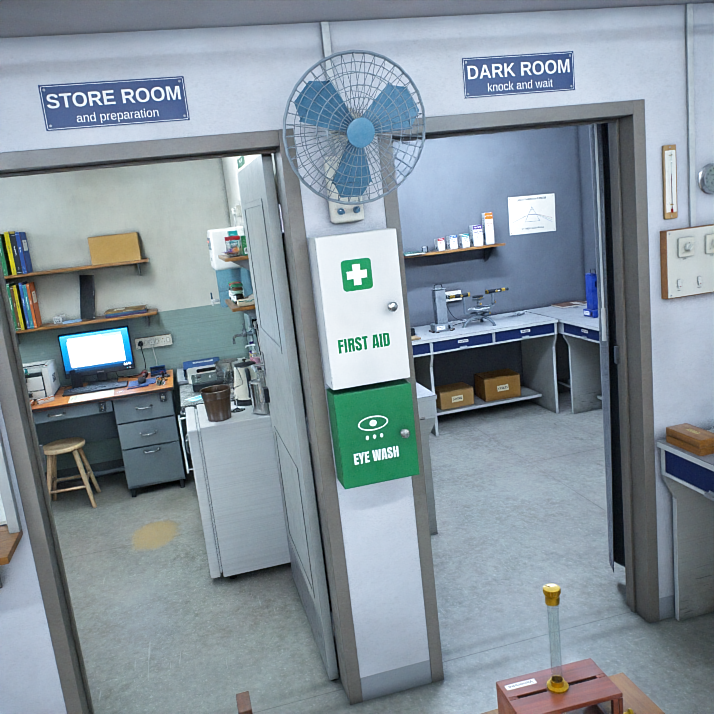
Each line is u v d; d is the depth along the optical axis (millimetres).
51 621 2368
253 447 3645
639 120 2607
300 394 2624
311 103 2015
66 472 5562
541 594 3302
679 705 2517
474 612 3219
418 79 2383
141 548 4252
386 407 2418
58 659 2395
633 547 3022
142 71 2168
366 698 2720
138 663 3118
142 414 5015
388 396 2413
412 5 2199
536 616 3136
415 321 6082
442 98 2414
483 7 2315
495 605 3255
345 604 2629
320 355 2450
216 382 4336
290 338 2580
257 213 2793
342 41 2302
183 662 3089
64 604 2429
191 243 5517
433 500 3975
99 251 5135
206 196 5488
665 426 2860
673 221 2716
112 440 5610
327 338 2327
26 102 2104
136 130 2191
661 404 2838
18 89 2093
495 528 4005
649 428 2838
